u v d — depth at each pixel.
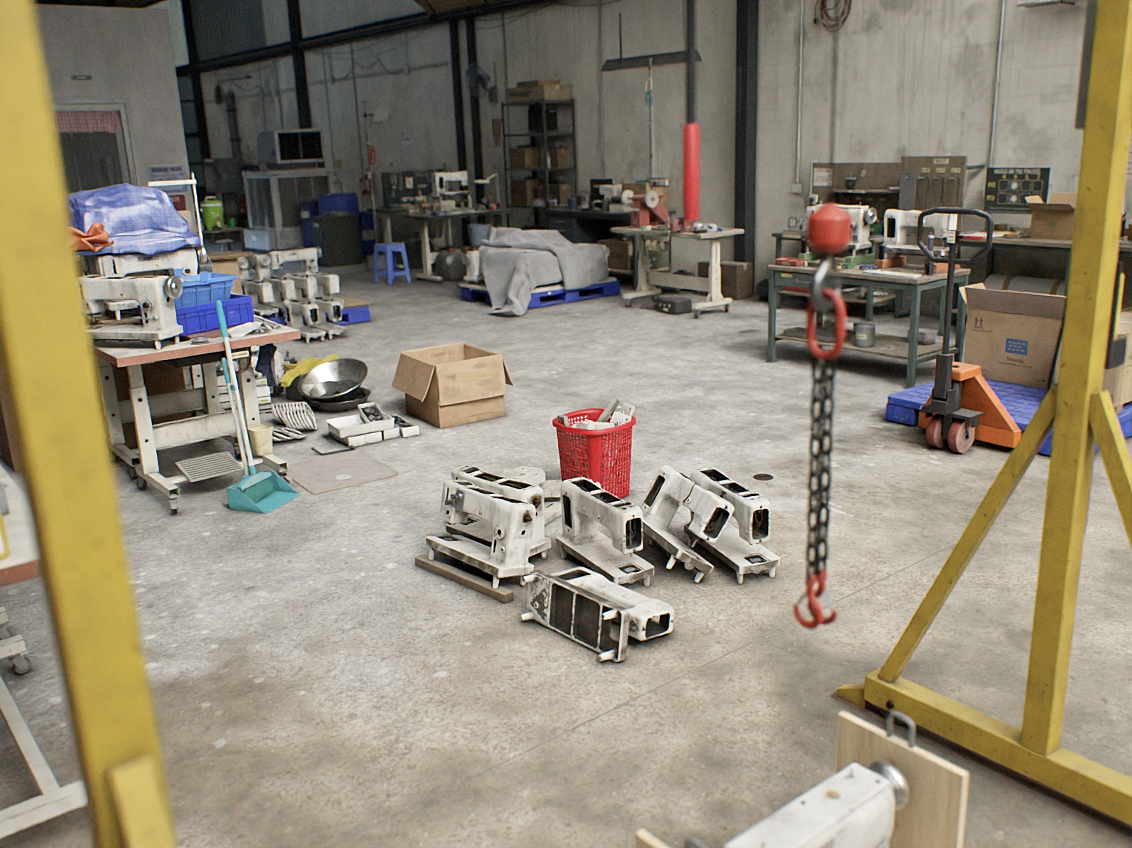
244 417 5.258
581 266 10.254
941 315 8.016
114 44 9.518
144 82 9.745
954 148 8.409
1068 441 2.314
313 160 15.345
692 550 3.970
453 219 14.568
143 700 1.044
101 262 5.026
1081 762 2.495
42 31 9.134
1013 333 5.885
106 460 0.974
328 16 16.222
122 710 1.032
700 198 10.743
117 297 4.603
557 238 10.819
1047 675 2.474
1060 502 2.358
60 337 0.927
